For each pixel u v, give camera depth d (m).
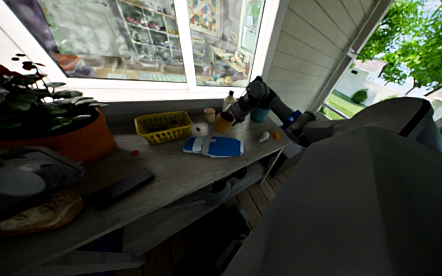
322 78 1.586
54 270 0.337
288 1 0.679
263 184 1.426
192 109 0.761
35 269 0.297
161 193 0.414
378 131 0.098
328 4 0.862
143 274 0.731
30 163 0.224
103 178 0.397
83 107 0.411
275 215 0.059
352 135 0.105
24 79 0.280
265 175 1.233
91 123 0.368
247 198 1.249
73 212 0.308
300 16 0.789
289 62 1.010
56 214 0.274
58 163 0.280
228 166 0.573
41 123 0.325
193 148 0.555
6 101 0.264
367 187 0.052
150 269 0.750
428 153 0.082
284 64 0.988
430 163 0.071
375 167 0.061
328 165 0.079
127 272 0.718
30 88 0.285
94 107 0.387
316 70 1.357
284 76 1.088
